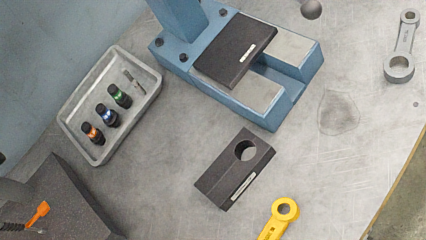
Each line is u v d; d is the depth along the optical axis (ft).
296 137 2.015
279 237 1.581
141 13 3.027
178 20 2.228
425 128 1.978
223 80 2.072
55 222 1.567
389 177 1.747
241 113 2.125
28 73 2.140
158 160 2.035
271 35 2.250
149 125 2.228
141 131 2.203
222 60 2.175
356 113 2.048
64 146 2.173
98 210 1.686
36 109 2.228
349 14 2.565
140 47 2.745
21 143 2.123
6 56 1.958
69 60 2.476
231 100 2.038
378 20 2.478
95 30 2.655
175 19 2.211
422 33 2.330
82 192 1.744
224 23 2.459
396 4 2.541
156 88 2.311
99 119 2.301
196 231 1.681
